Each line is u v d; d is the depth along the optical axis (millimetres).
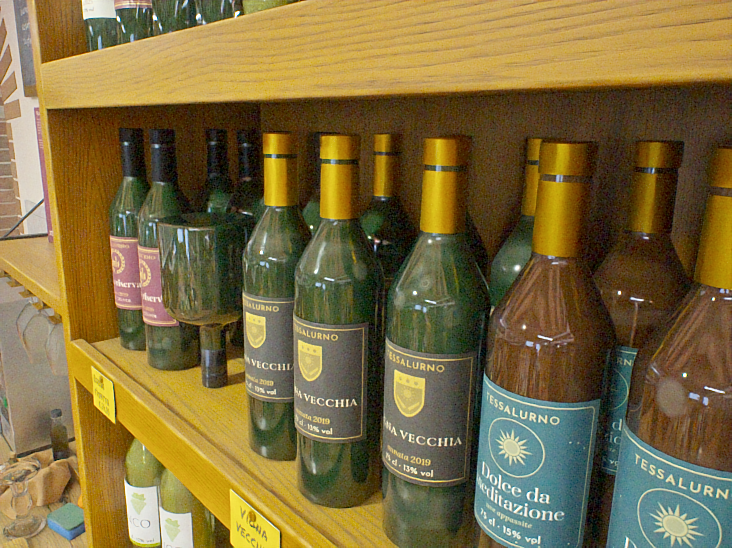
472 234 544
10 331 1645
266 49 380
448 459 416
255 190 805
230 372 764
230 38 410
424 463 418
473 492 439
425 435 413
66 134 785
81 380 822
